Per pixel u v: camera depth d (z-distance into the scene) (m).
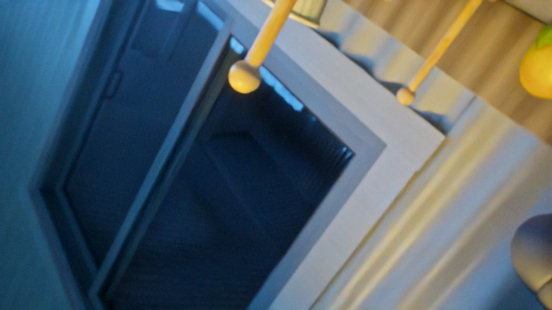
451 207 0.620
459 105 0.623
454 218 0.609
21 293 1.559
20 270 1.590
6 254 1.703
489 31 0.556
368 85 0.695
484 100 0.556
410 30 0.626
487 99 0.552
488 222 0.578
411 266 0.645
